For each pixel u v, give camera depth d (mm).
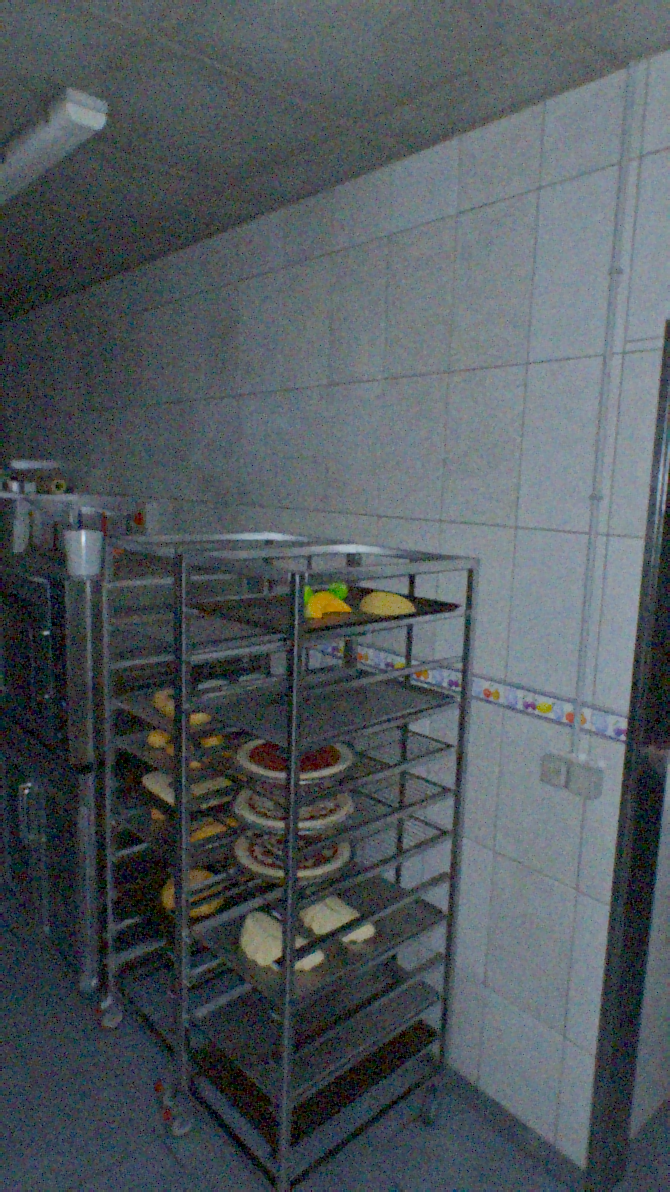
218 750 1972
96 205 2601
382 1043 1985
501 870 2071
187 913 2005
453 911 2090
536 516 1900
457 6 1450
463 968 2206
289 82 1750
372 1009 2102
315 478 2544
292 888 1646
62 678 2332
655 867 1879
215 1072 2023
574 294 1774
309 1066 1891
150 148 2130
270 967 1880
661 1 1418
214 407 2981
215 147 2111
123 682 2426
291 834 1624
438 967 2283
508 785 2031
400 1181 1990
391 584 2309
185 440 3168
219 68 1693
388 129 1970
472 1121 2183
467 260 2000
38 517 4511
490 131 1915
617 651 1762
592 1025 1890
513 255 1892
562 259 1791
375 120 1916
